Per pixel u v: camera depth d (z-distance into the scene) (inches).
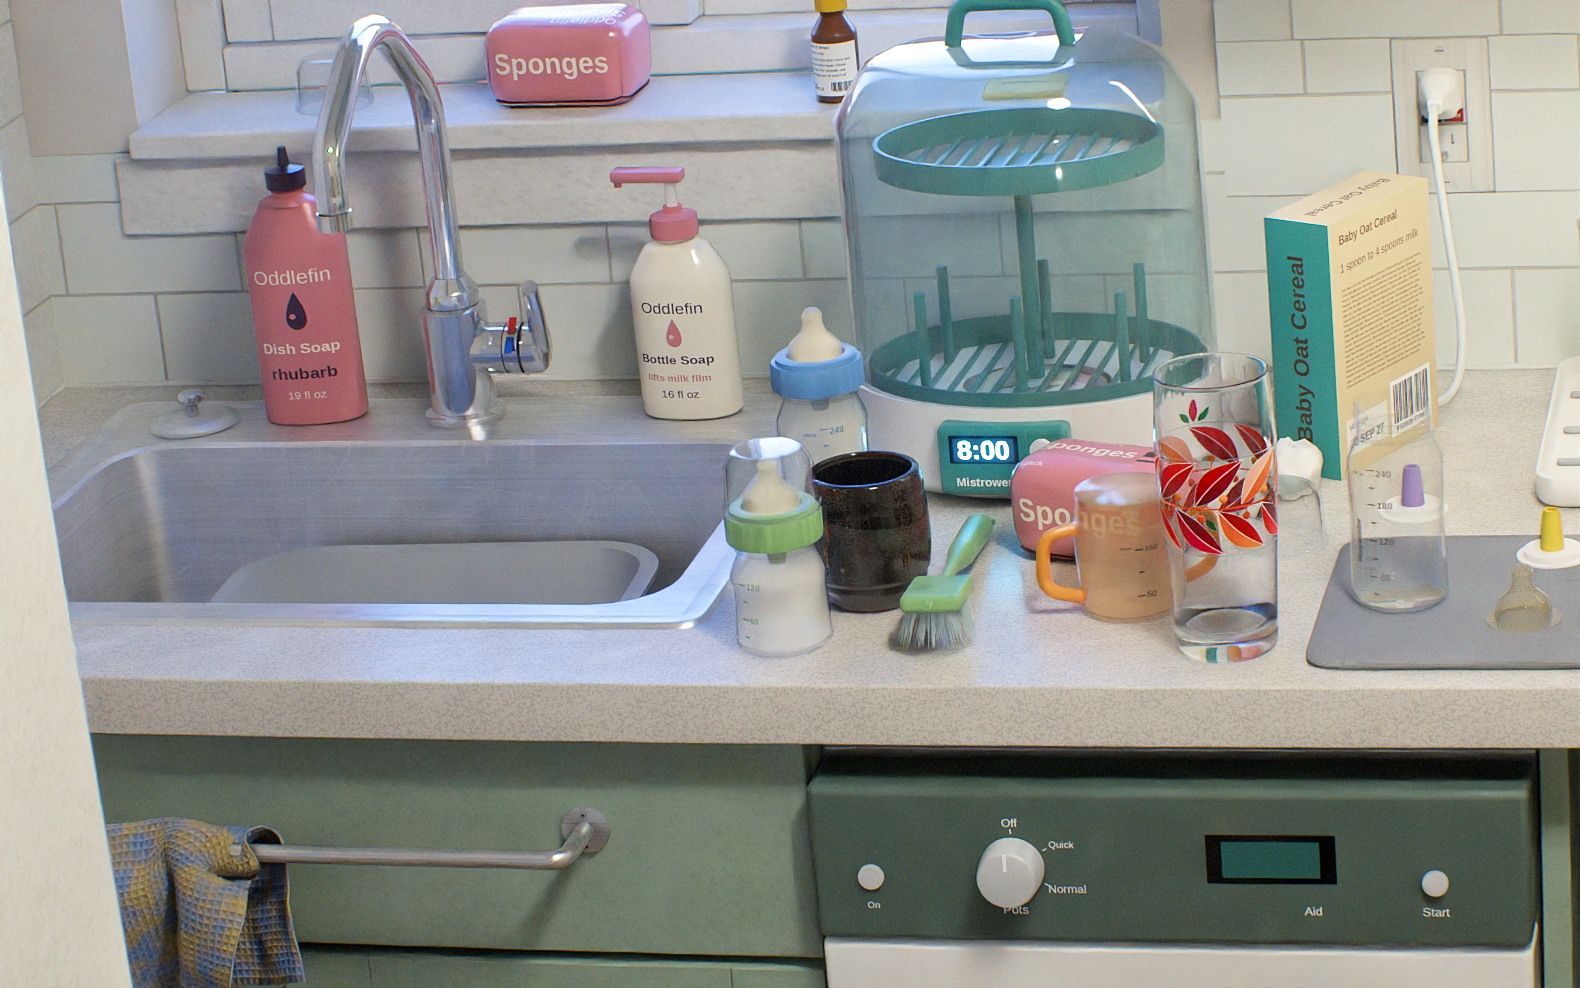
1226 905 99.01
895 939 101.76
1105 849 99.25
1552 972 99.47
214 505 121.91
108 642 106.62
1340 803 97.41
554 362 124.23
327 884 105.83
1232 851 98.44
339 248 120.62
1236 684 97.18
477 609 106.27
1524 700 95.44
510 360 119.88
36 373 126.43
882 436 111.78
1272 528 97.79
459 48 125.95
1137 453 105.15
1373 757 99.22
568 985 105.03
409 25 126.42
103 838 63.10
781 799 101.90
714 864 102.96
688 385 118.83
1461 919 97.69
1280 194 117.18
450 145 121.73
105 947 63.08
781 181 120.29
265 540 121.82
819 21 118.97
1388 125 115.75
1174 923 99.49
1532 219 115.68
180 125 124.61
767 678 100.27
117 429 123.50
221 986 103.53
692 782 102.32
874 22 122.71
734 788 102.10
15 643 60.17
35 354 126.37
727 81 123.20
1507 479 108.67
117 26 124.04
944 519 109.77
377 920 105.85
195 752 105.43
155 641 106.39
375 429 121.19
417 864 102.50
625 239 122.34
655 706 100.78
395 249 124.20
